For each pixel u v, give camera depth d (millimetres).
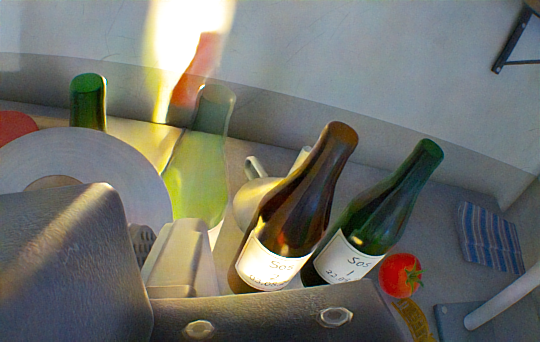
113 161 182
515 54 450
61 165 169
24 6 364
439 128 577
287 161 577
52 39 418
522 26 396
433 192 647
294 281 433
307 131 579
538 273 328
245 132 577
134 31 431
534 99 515
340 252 360
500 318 478
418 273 426
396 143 602
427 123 569
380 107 545
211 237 326
